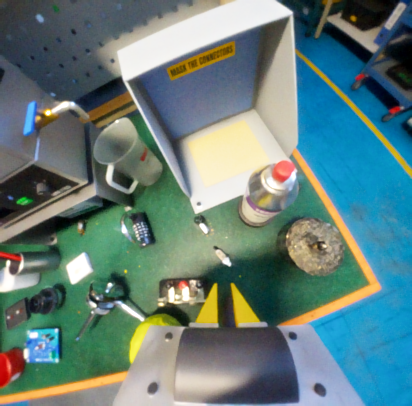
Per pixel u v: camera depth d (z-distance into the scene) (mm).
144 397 72
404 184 964
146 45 204
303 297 271
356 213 975
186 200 362
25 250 405
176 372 75
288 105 265
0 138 147
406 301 791
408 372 696
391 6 1011
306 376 78
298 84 1340
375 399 692
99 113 431
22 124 177
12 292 376
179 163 385
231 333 93
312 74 1348
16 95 179
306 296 270
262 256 303
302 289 275
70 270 351
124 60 202
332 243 234
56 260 366
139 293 321
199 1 290
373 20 1090
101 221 385
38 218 277
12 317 347
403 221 907
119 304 295
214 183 354
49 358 293
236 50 245
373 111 1148
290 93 247
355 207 986
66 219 407
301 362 85
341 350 789
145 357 93
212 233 331
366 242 918
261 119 382
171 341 105
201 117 359
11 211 242
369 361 748
